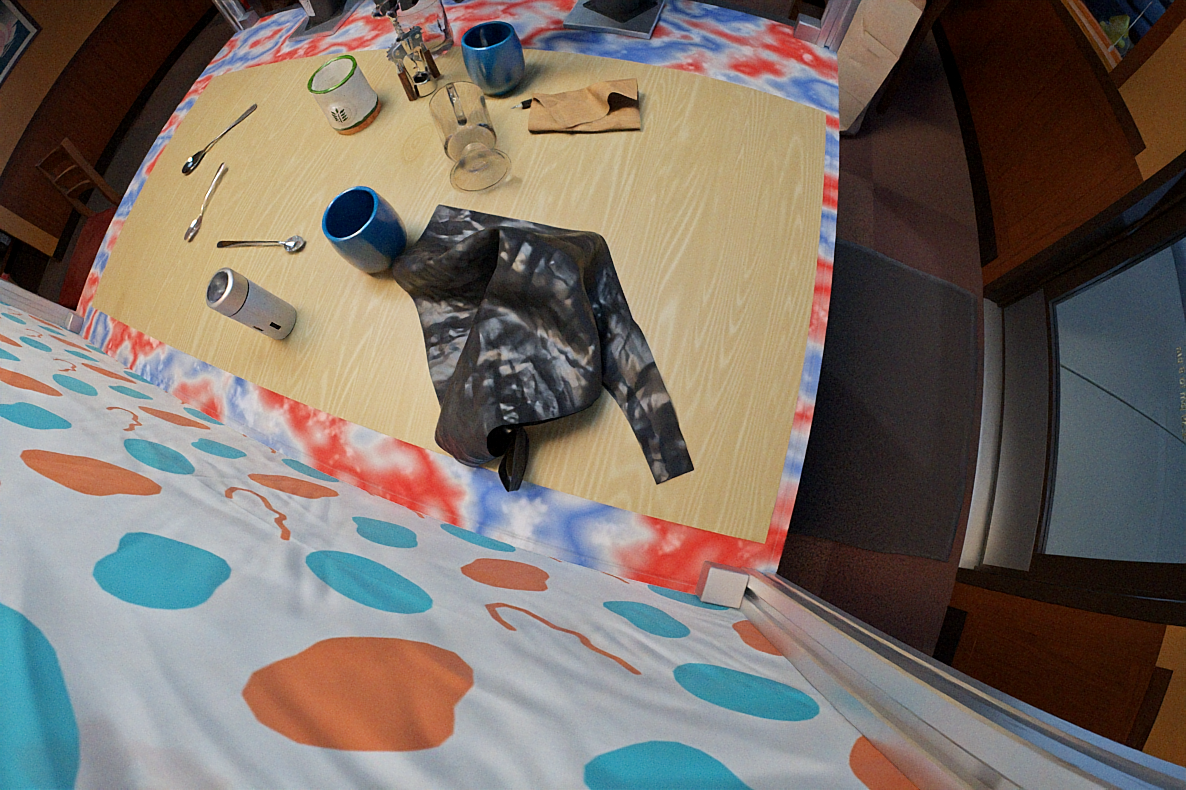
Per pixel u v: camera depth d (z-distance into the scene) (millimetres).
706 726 157
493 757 107
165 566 119
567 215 508
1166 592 371
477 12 602
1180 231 429
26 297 362
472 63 479
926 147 1385
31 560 56
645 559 438
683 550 439
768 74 558
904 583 1096
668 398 457
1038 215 959
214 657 90
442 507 451
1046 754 60
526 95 549
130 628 74
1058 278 940
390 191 524
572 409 416
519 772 103
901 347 1223
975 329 1228
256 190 539
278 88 589
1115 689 372
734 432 458
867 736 150
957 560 1099
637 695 178
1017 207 1070
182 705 63
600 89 511
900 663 161
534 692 158
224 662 91
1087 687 453
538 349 435
